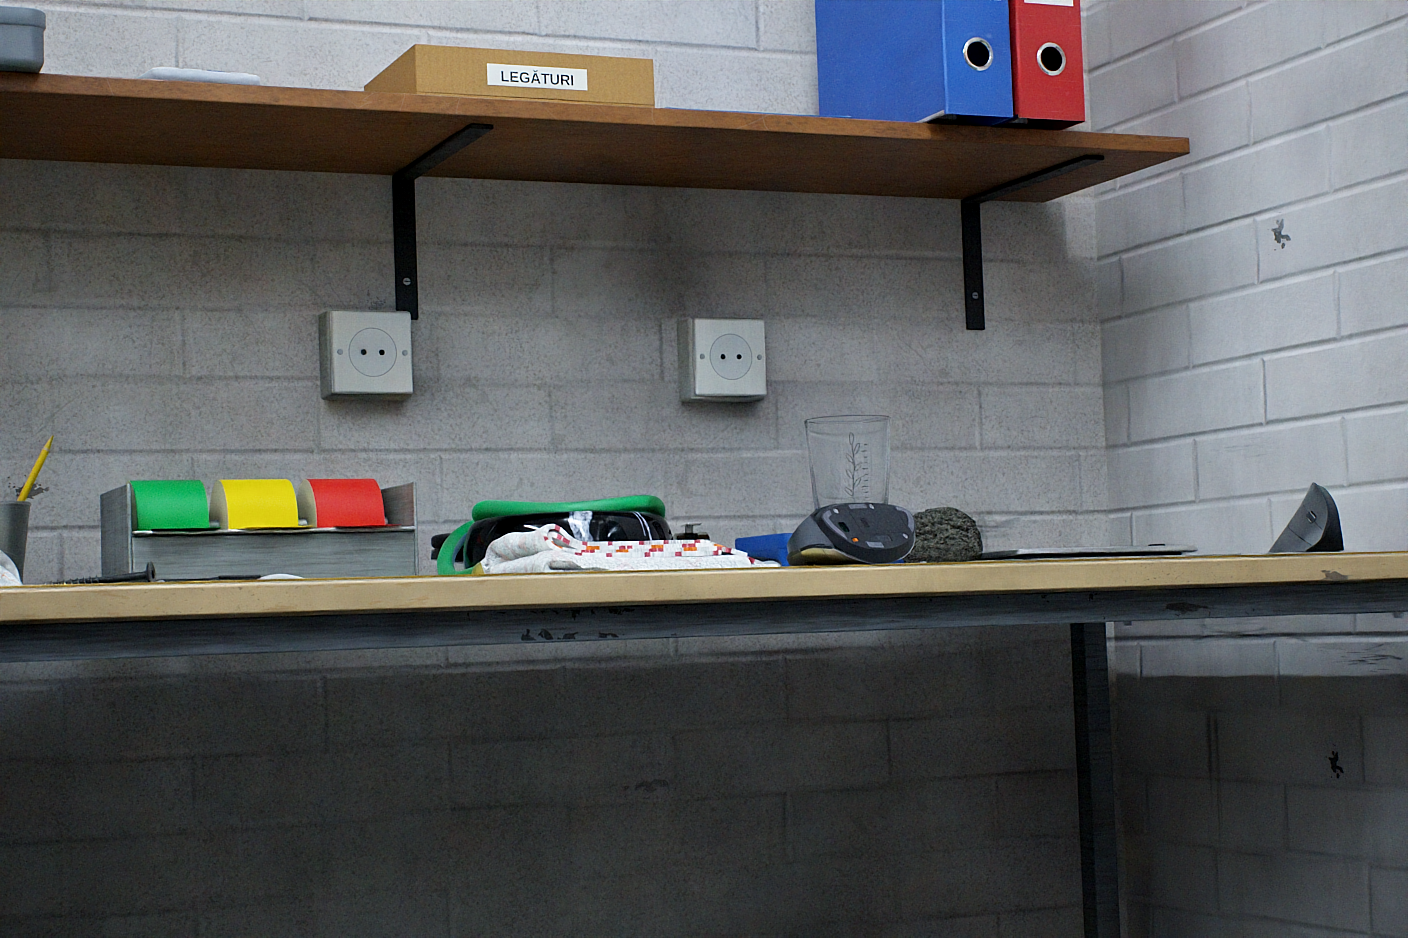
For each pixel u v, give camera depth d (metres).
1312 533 2.210
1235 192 2.622
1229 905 2.642
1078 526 2.839
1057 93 2.465
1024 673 2.796
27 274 2.387
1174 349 2.730
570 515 2.204
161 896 2.395
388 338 2.480
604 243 2.630
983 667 2.776
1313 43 2.496
